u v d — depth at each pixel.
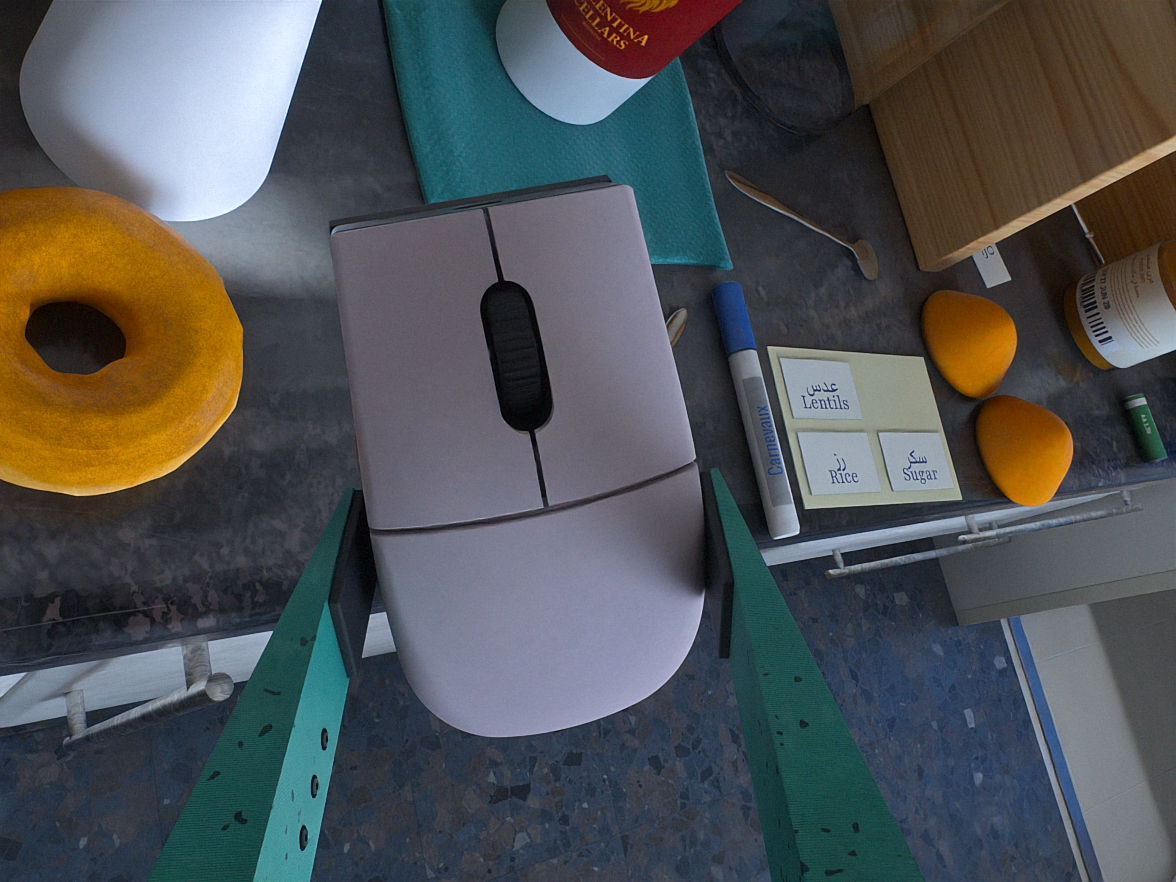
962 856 1.802
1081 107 0.558
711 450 0.495
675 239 0.521
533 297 0.173
